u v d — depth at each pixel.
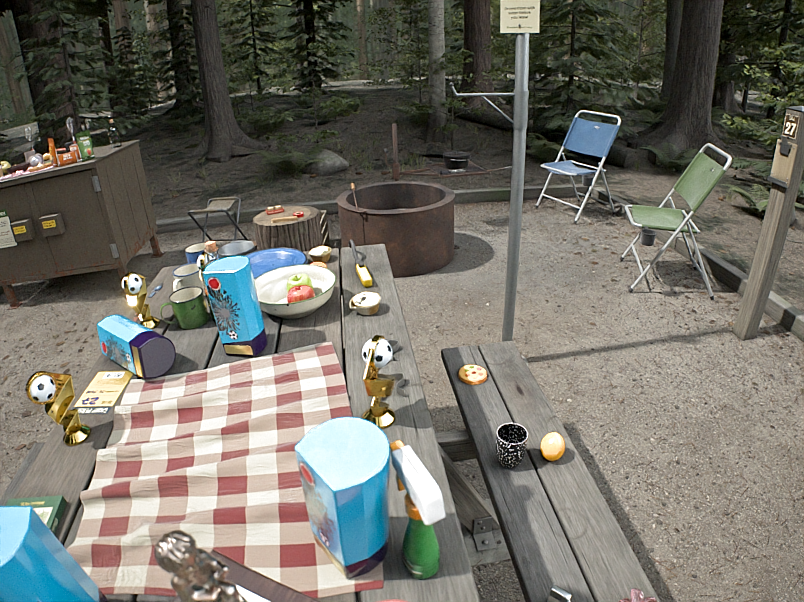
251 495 0.694
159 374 0.959
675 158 5.446
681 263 3.169
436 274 3.119
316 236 2.853
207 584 0.383
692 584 1.199
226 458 0.763
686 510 1.436
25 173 2.605
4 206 2.619
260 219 2.805
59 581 0.421
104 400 0.898
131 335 0.940
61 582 0.424
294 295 1.143
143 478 0.718
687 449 1.677
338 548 0.529
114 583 0.546
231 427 0.804
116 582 0.547
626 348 2.293
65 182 2.638
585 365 2.189
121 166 2.985
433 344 2.401
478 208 4.337
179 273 1.299
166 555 0.338
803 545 1.236
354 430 0.523
